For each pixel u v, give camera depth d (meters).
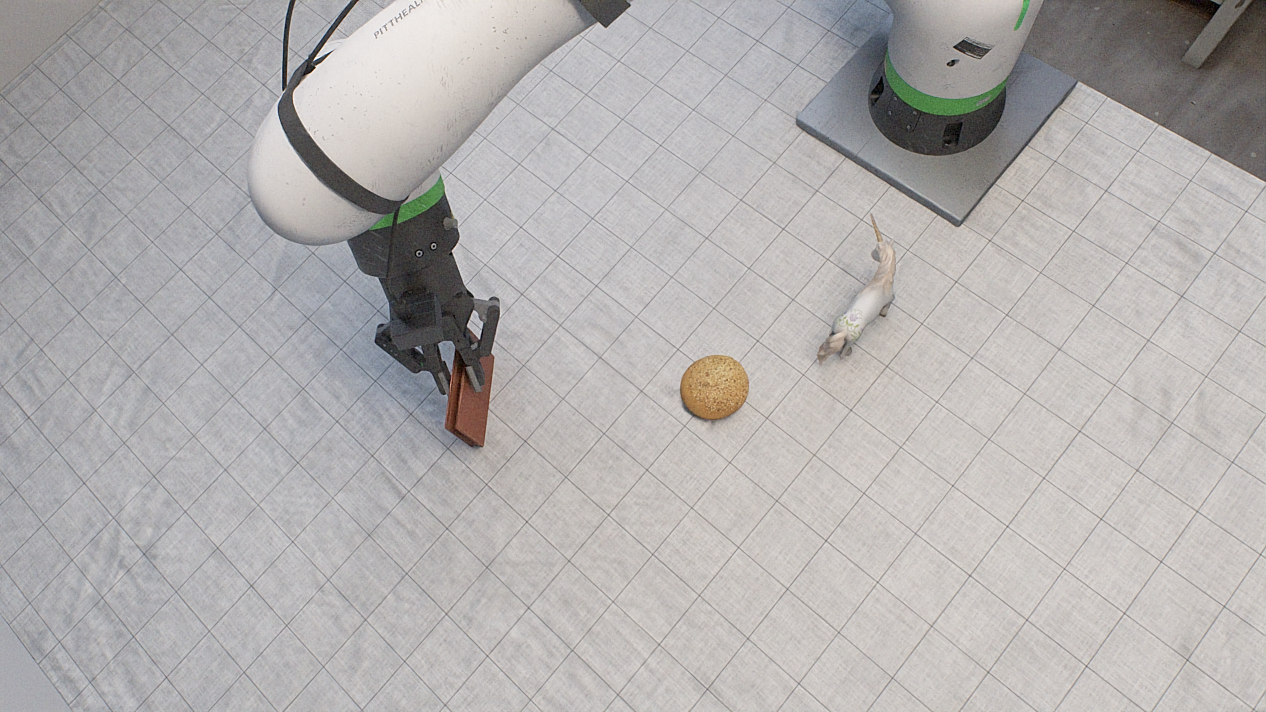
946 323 0.935
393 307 0.742
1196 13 1.998
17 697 0.883
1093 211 0.954
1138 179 0.959
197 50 1.217
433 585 0.920
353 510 0.960
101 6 1.272
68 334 1.090
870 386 0.924
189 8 1.246
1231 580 0.815
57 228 1.148
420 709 0.879
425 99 0.552
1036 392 0.898
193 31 1.230
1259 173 1.853
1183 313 0.903
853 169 1.012
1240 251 0.916
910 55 0.874
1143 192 0.953
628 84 1.096
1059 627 0.822
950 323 0.935
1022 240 0.954
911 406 0.911
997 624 0.830
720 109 1.064
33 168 1.188
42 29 1.237
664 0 1.131
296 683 0.906
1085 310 0.919
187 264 1.100
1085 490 0.859
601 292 1.005
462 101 0.562
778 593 0.868
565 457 0.946
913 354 0.929
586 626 0.883
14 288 1.125
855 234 0.984
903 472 0.890
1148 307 0.910
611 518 0.916
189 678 0.923
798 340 0.952
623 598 0.888
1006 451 0.882
